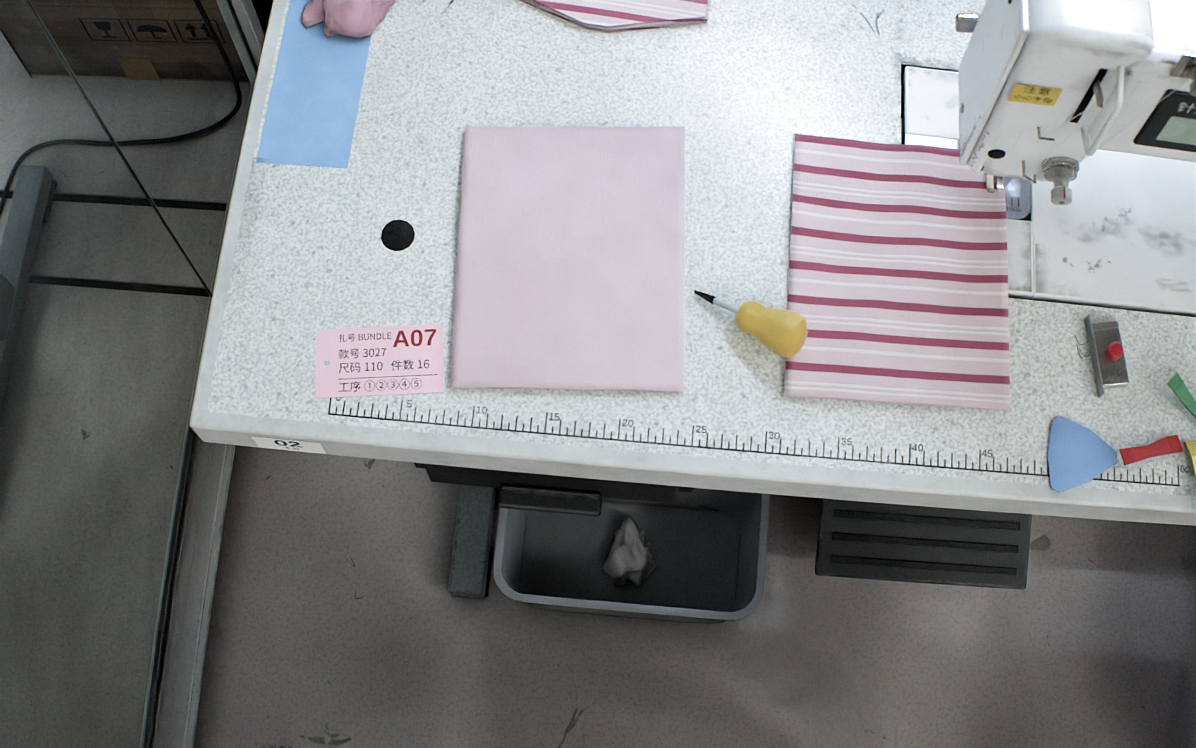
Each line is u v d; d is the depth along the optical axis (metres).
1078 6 0.814
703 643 1.733
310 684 1.719
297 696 1.714
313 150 1.088
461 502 1.740
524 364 1.033
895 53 1.112
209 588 1.689
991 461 1.013
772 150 1.086
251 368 1.036
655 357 1.034
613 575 1.732
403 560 1.765
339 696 1.715
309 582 1.757
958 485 1.008
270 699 1.713
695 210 1.071
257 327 1.046
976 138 0.947
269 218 1.072
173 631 1.621
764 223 1.068
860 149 1.081
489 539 1.741
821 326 1.041
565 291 1.050
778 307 1.048
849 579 1.755
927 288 1.047
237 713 1.708
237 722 1.704
